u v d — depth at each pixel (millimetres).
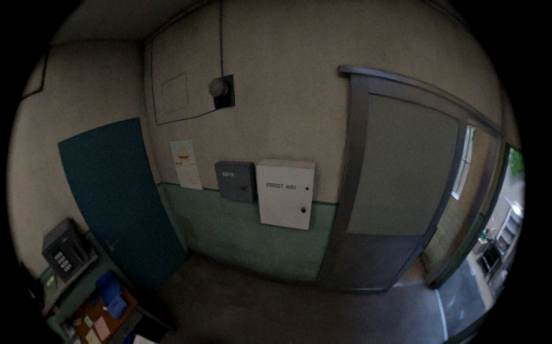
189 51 845
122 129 1025
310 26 576
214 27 710
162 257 1603
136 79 998
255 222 1363
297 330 1098
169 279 1646
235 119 1006
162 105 1148
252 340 1021
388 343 635
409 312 837
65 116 395
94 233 772
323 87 744
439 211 680
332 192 1007
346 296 1363
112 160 976
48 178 320
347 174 872
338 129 823
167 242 1709
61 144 421
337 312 1205
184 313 1231
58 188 429
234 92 920
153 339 799
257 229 1396
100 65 538
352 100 682
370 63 573
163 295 1395
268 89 849
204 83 946
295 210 988
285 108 873
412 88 497
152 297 1322
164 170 1511
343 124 800
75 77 342
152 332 878
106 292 644
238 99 935
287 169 884
